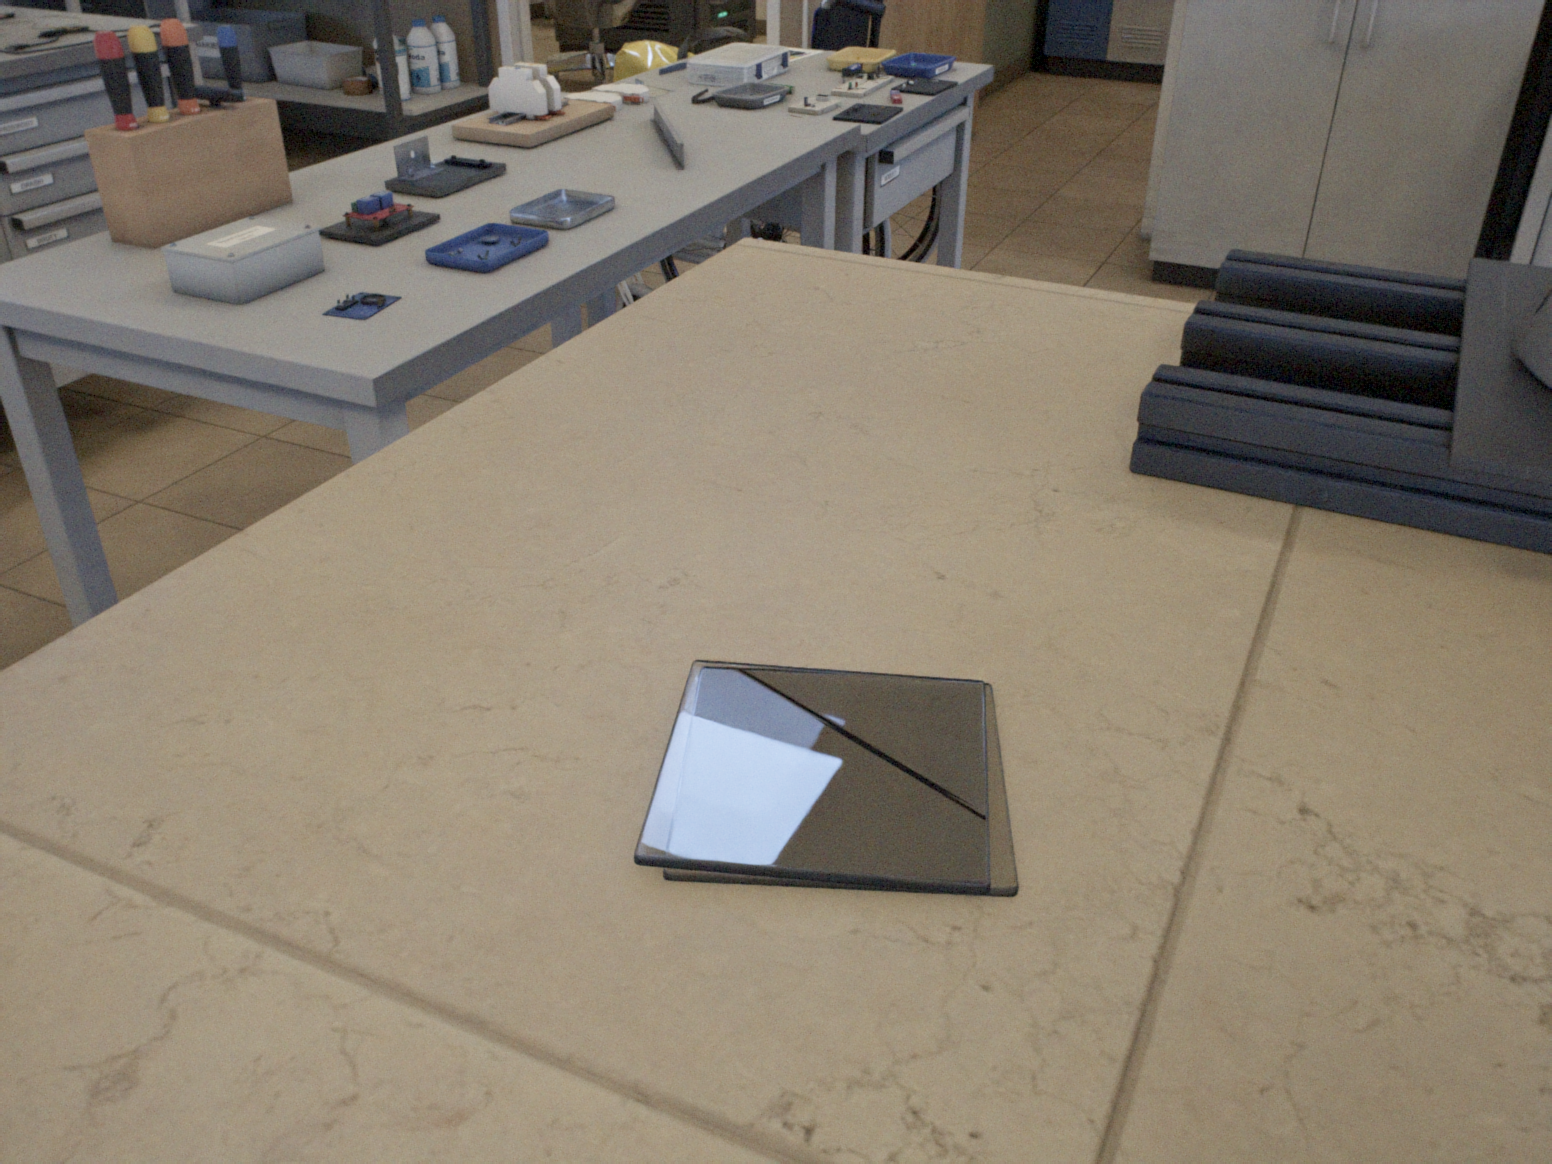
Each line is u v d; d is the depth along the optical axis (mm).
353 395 1142
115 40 1348
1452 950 363
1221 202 3525
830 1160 306
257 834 399
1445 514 559
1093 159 4955
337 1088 322
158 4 4959
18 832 399
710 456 625
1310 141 3366
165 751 433
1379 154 3313
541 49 6904
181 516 2510
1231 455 592
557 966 356
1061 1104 319
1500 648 490
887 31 4368
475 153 1800
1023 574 534
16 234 2397
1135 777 425
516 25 4714
